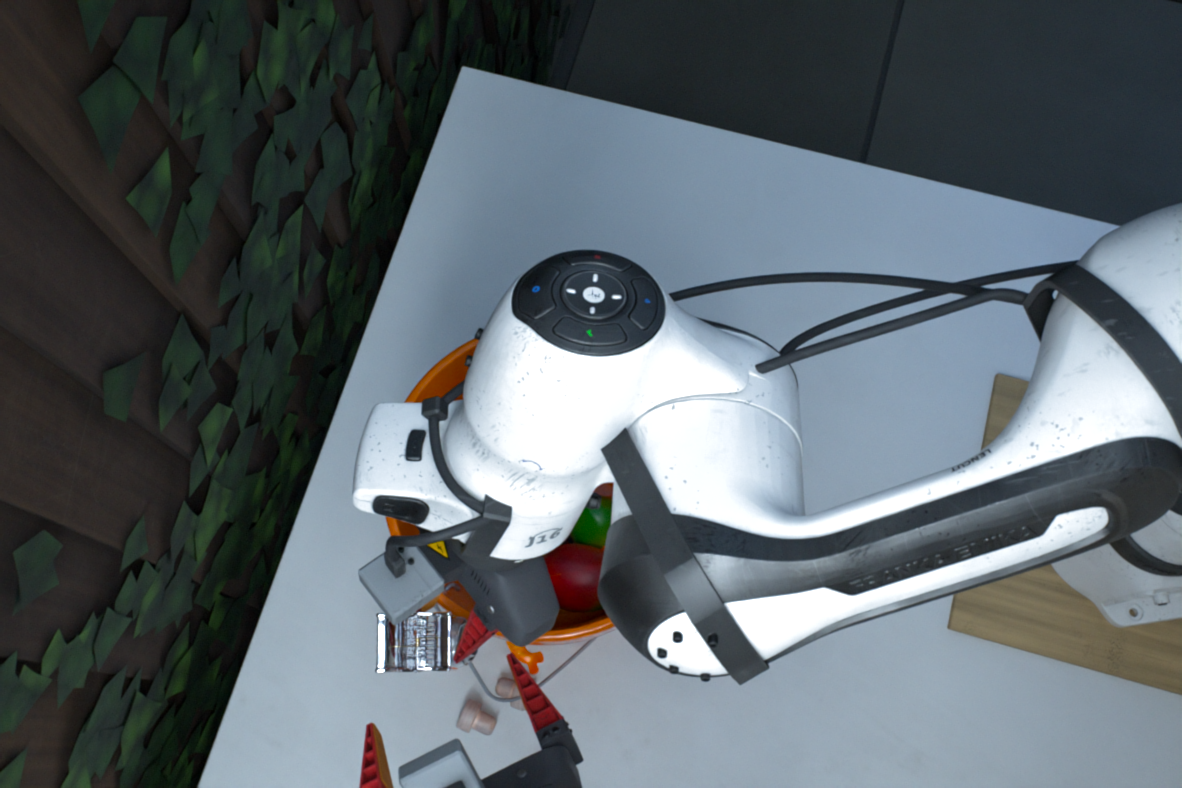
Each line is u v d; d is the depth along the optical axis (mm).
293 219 1086
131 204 790
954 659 1119
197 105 841
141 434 938
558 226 1269
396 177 1408
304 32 990
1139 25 2248
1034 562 491
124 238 798
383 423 636
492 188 1285
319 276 1233
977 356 1214
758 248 1256
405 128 1377
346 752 1103
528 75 1929
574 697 1115
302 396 1273
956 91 2211
